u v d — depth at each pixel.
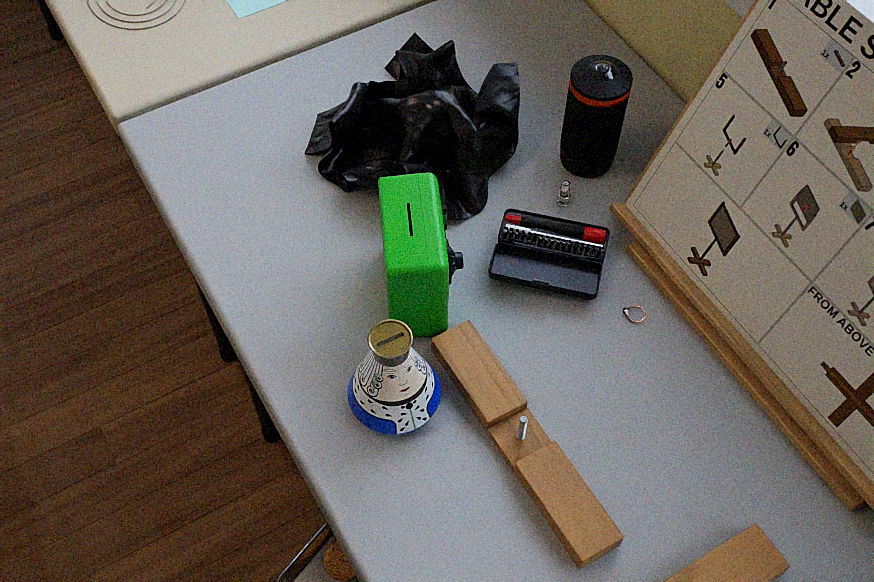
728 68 0.930
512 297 1.014
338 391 0.952
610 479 0.900
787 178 0.898
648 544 0.866
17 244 1.977
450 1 1.275
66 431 1.742
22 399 1.778
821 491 0.893
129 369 1.813
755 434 0.926
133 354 1.831
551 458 0.888
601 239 1.028
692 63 1.143
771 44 0.892
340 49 1.224
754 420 0.934
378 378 0.876
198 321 1.872
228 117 1.159
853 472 0.875
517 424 0.920
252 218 1.073
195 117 1.159
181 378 1.802
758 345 0.948
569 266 1.023
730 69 0.929
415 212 0.923
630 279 1.026
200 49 1.225
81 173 2.083
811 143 0.874
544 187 1.097
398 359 0.854
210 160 1.121
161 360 1.824
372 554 0.861
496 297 1.014
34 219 2.013
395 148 1.086
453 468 0.907
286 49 1.228
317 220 1.071
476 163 1.061
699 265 0.989
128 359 1.825
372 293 1.017
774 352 0.935
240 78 1.196
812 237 0.887
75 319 1.875
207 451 1.720
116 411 1.764
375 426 0.909
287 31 1.243
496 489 0.895
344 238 1.057
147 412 1.763
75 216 2.017
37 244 1.977
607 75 1.001
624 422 0.933
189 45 1.229
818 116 0.866
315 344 0.982
